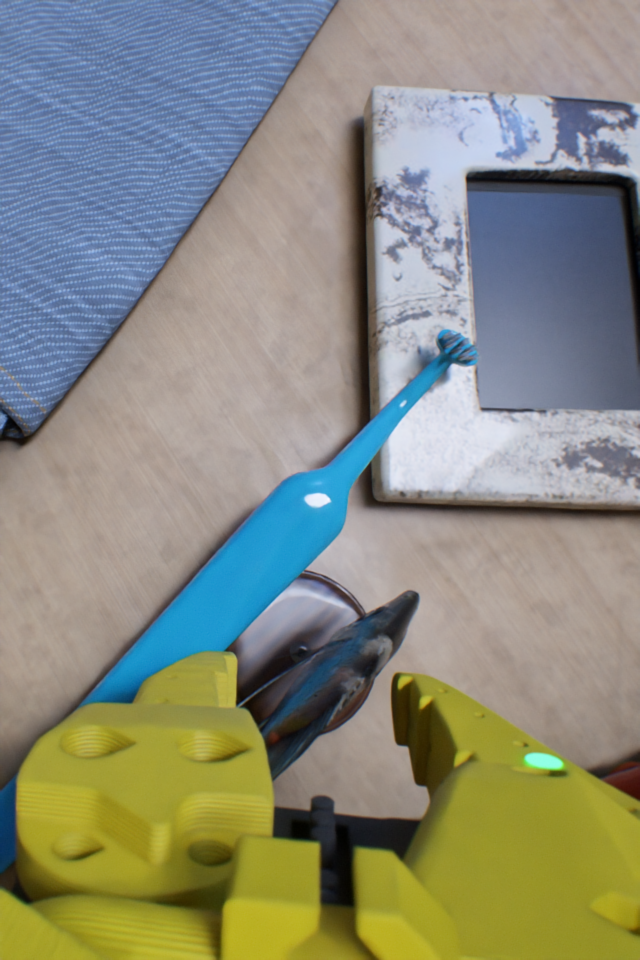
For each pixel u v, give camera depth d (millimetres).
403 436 194
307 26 223
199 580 176
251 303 217
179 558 200
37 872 55
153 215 204
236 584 174
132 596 198
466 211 209
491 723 108
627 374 206
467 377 198
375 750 191
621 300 211
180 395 210
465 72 237
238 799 59
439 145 213
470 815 58
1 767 188
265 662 190
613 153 215
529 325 208
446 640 198
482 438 194
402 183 210
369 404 212
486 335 207
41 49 221
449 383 198
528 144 214
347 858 68
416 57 237
